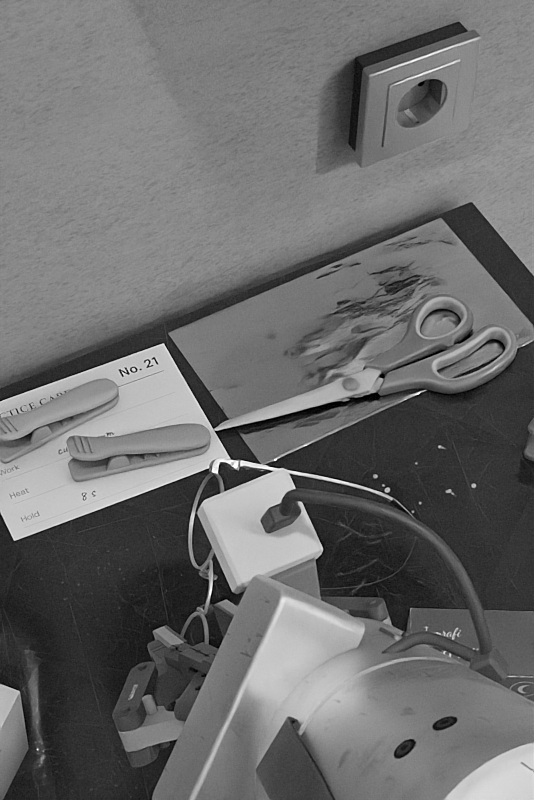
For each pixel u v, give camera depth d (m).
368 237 1.367
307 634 0.686
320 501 0.682
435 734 0.597
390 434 1.242
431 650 0.695
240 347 1.283
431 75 1.231
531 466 1.229
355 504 0.675
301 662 0.686
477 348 1.284
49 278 1.226
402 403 1.258
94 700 1.117
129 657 1.135
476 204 1.405
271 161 1.253
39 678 1.125
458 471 1.225
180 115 1.177
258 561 0.724
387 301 1.311
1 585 1.164
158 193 1.220
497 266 1.334
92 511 1.198
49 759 1.092
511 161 1.387
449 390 1.257
